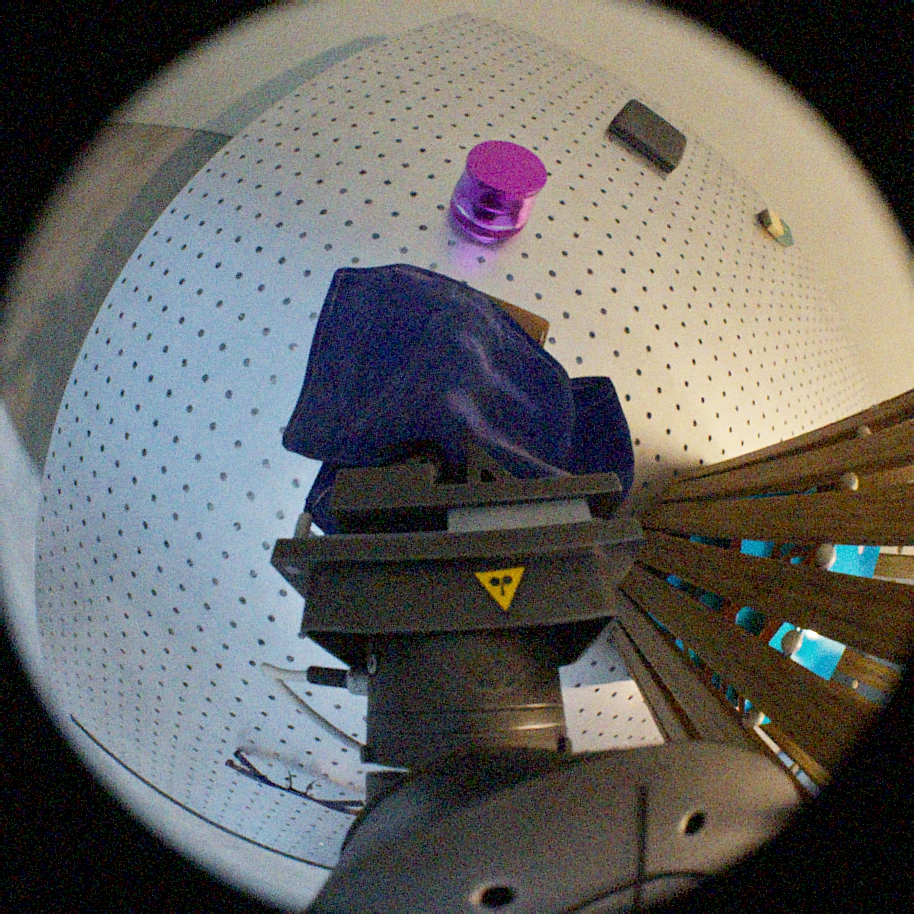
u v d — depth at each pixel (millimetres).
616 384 263
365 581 88
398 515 108
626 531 89
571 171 256
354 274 220
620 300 264
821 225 286
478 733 62
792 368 317
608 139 265
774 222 297
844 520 78
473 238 241
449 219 237
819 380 335
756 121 218
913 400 60
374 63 216
